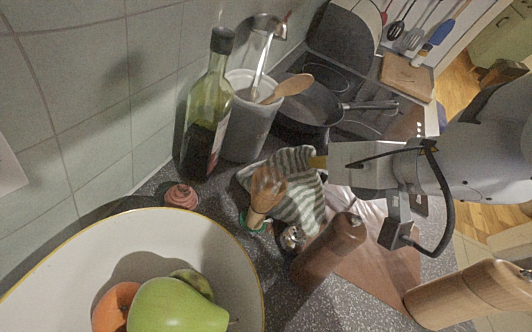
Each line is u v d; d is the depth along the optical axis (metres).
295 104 0.831
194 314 0.281
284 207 0.513
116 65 0.317
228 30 0.381
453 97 3.832
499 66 4.199
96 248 0.356
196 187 0.540
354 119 0.875
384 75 1.154
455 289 0.421
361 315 0.460
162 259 0.407
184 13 0.382
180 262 0.411
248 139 0.565
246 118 0.526
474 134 0.318
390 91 1.099
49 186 0.320
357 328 0.444
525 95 0.300
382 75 1.148
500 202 0.310
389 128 0.896
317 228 0.529
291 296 0.448
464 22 1.342
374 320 0.460
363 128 0.853
